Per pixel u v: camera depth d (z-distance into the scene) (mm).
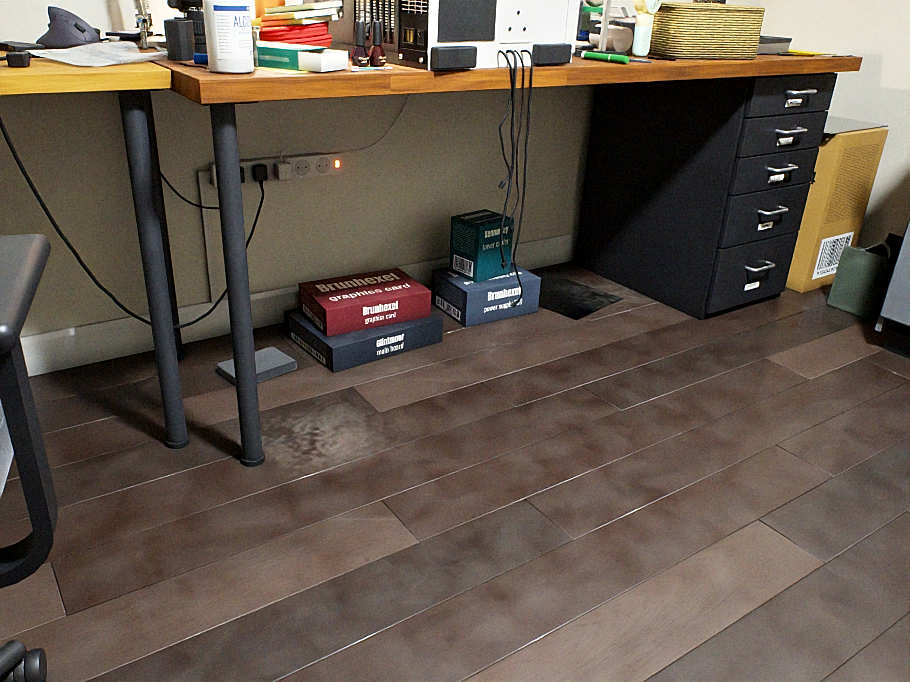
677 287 2340
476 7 1407
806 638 1182
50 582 1223
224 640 1132
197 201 1904
